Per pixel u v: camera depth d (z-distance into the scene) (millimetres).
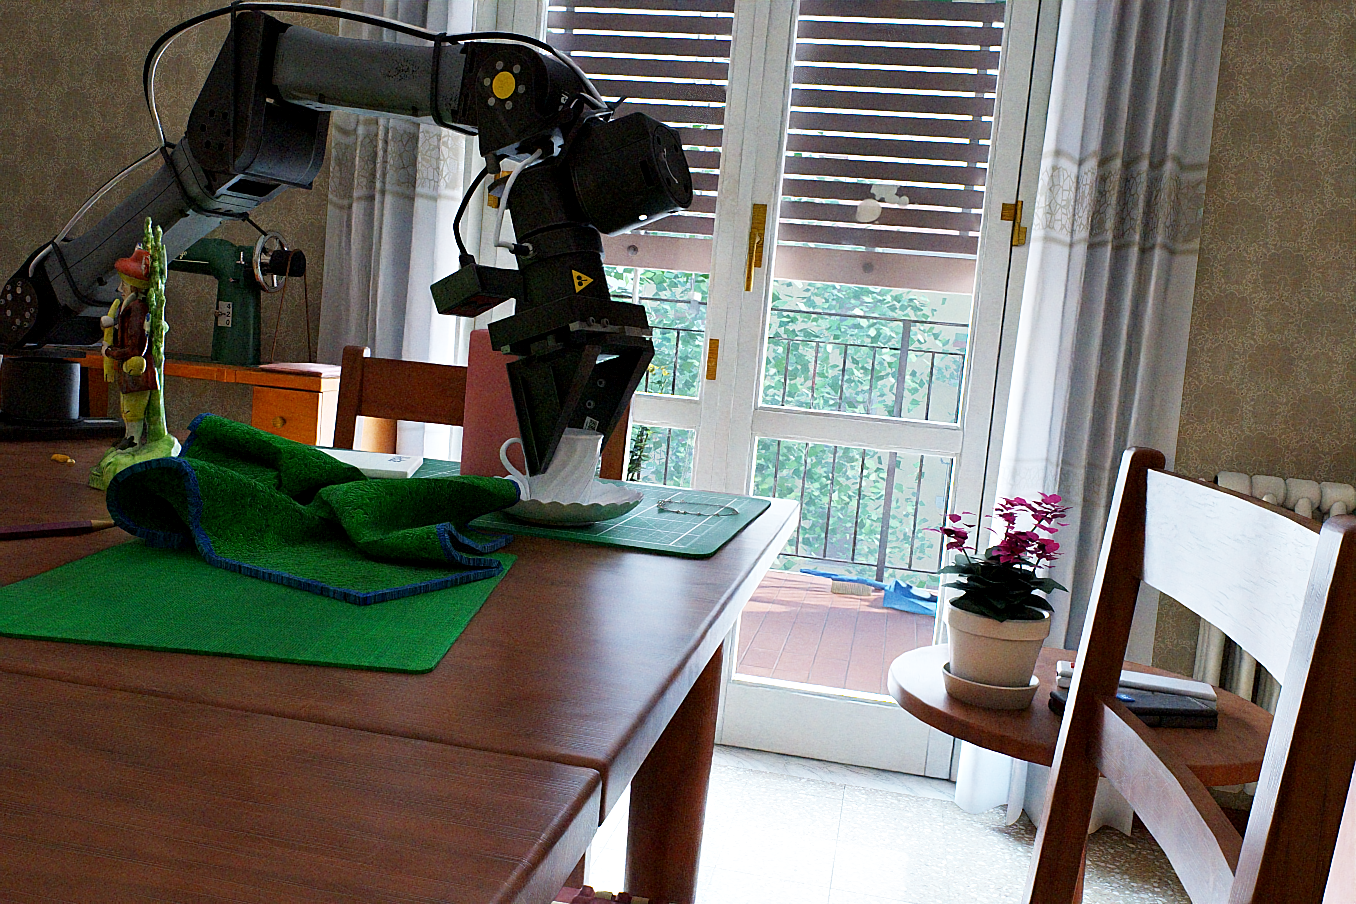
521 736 392
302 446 672
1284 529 568
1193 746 1135
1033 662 1210
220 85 874
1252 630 599
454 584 592
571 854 339
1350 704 468
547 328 759
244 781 335
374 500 625
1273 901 479
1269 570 584
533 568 661
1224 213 2240
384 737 380
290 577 560
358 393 1451
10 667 417
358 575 579
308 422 2165
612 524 820
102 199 2711
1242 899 492
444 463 1073
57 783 323
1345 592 465
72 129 2712
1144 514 794
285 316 2643
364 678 438
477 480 683
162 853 288
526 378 790
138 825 302
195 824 305
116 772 334
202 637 466
